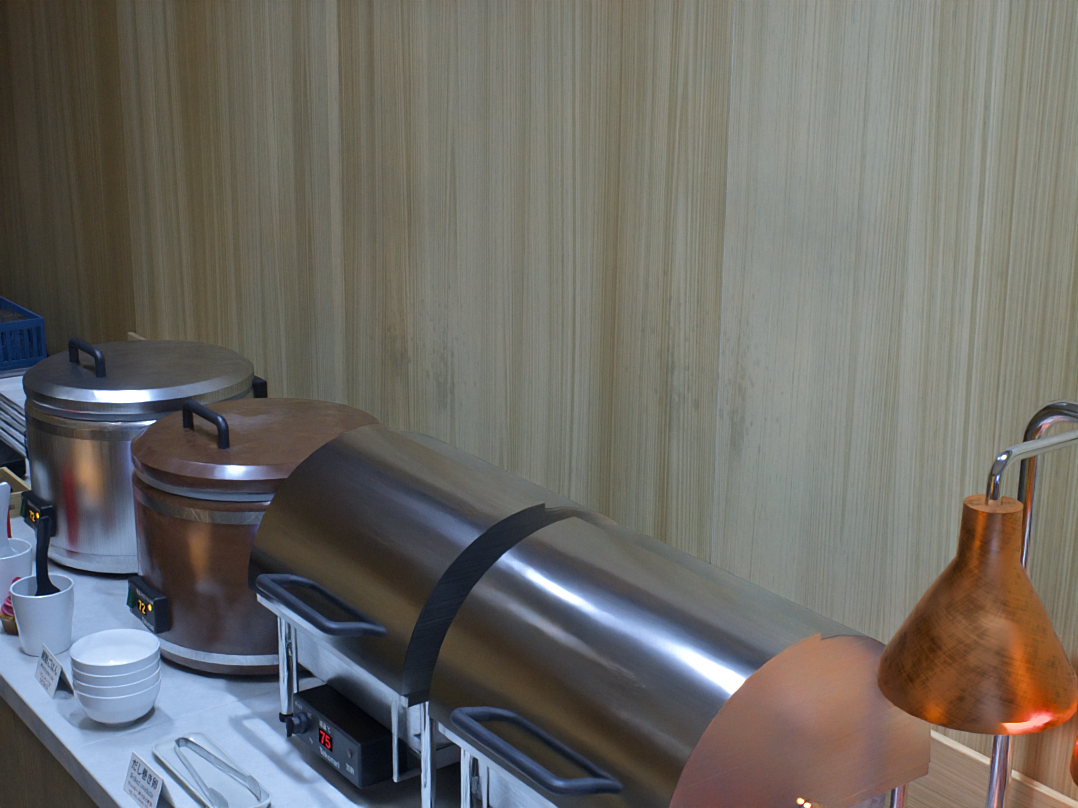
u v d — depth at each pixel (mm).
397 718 1870
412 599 1794
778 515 1966
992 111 1614
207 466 2183
